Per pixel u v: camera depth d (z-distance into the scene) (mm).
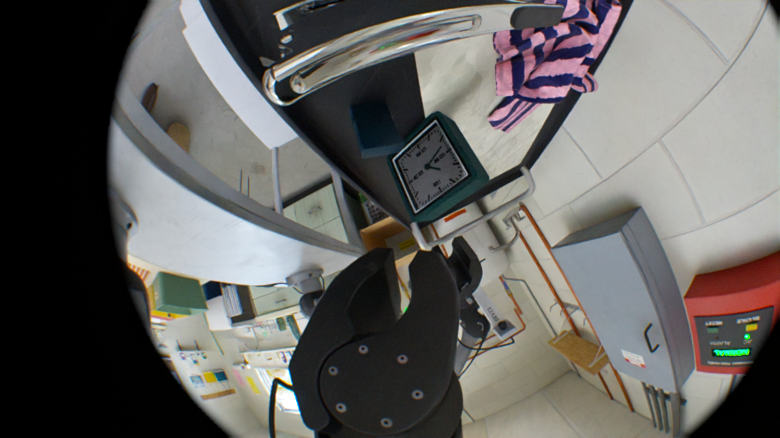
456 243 378
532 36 171
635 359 318
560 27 167
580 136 483
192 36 152
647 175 329
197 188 97
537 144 572
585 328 798
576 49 189
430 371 54
